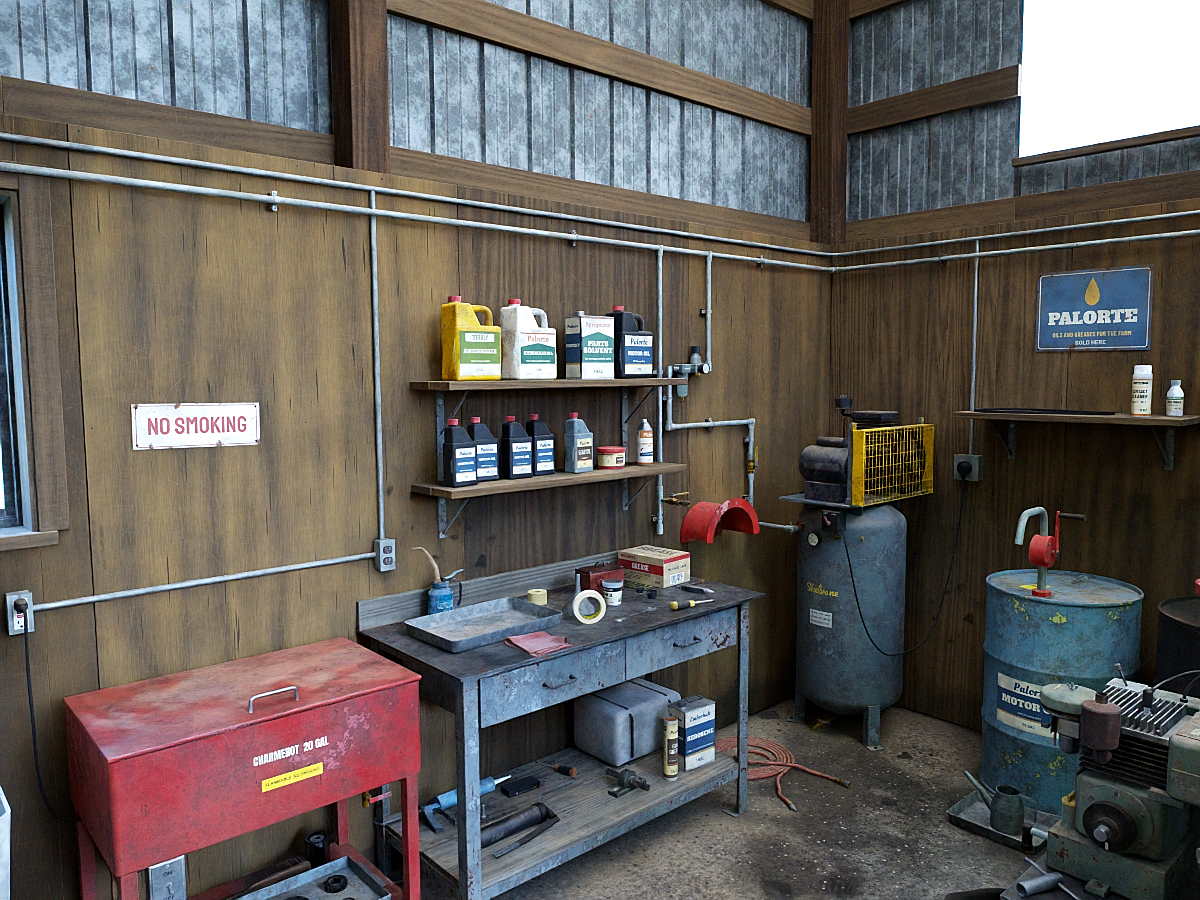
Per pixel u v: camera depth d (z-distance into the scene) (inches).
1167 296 138.98
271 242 105.97
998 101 164.08
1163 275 139.21
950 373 166.73
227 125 107.40
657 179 159.37
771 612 177.95
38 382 90.19
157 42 102.98
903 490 162.23
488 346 119.14
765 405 172.50
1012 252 154.91
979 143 167.24
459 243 123.62
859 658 159.15
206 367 101.82
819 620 161.92
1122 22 147.80
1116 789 73.05
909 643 176.72
